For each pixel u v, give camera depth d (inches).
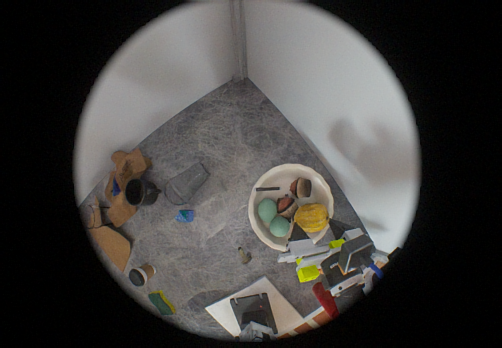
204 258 18.37
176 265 18.17
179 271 17.98
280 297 16.25
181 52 14.24
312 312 15.93
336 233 11.18
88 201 20.31
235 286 17.44
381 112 8.29
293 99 17.41
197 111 22.69
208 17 11.96
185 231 19.17
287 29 10.42
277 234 16.15
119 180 18.01
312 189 19.27
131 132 19.08
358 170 14.24
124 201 18.01
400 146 8.08
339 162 16.72
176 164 21.08
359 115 10.41
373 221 15.64
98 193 20.57
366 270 16.88
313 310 16.01
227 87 23.42
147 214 19.73
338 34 7.18
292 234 10.46
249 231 18.98
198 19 11.60
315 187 18.87
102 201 20.26
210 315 16.39
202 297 17.10
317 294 14.92
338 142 14.91
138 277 13.89
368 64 6.94
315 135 18.09
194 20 11.47
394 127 7.87
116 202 16.95
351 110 10.88
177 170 20.90
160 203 20.02
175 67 15.56
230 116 22.29
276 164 20.62
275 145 21.16
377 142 10.11
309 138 19.77
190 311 16.51
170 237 19.02
